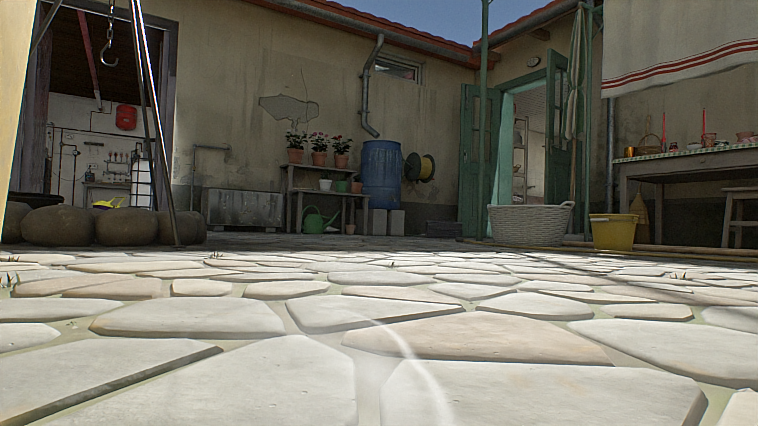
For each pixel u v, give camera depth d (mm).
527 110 8424
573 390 214
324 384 209
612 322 392
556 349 293
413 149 5770
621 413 188
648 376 238
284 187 4773
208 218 4001
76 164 8688
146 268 696
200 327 318
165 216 1359
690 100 3899
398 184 5025
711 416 200
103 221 1211
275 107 4800
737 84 3602
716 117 3720
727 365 263
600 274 887
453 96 6141
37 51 3857
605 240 2184
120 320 333
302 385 207
